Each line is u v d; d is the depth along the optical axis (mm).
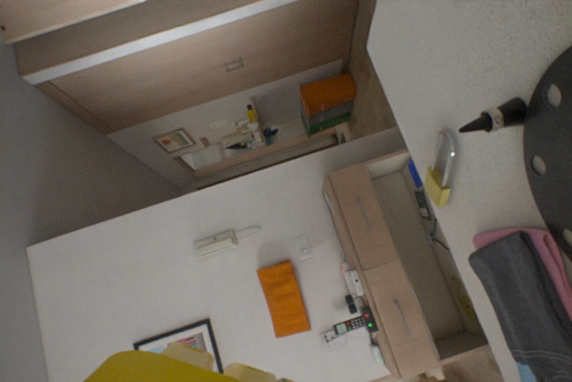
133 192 3818
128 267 2022
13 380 1717
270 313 1870
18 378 1747
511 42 353
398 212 2001
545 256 381
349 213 1670
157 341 1924
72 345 1952
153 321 1957
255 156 5425
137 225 2067
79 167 2918
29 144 2395
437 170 592
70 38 2565
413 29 532
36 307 2002
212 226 2045
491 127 368
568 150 321
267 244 2010
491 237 480
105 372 51
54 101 2868
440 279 1920
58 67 2564
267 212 2046
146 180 4309
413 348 1543
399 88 649
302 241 1998
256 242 2015
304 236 2002
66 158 2774
